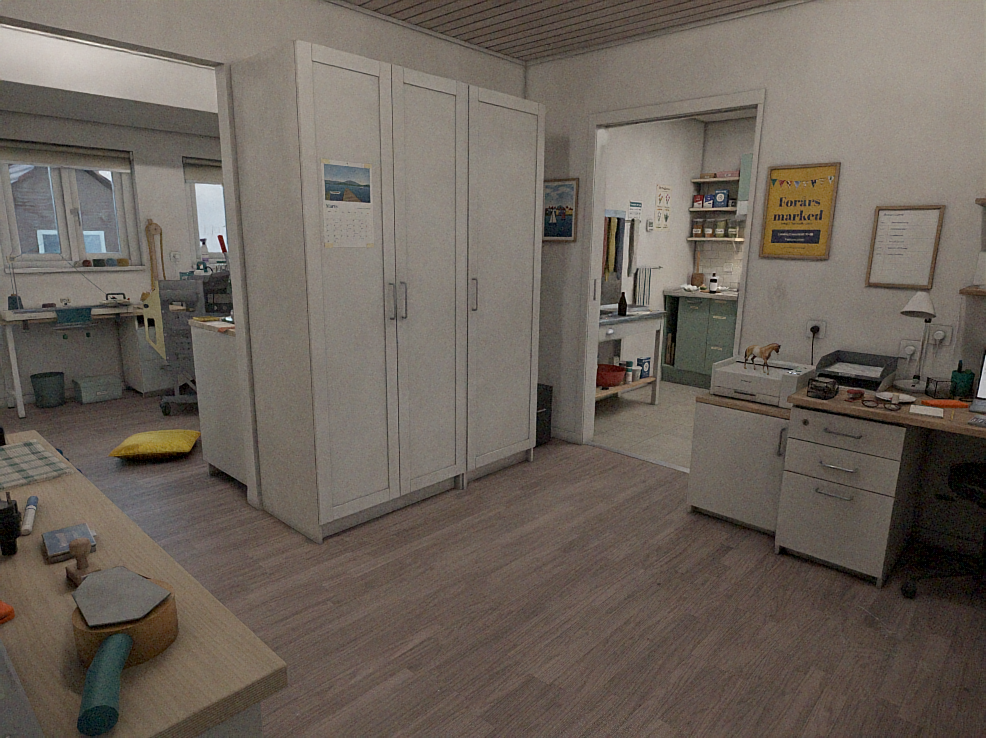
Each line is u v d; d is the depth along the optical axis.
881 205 2.820
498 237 3.315
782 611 2.343
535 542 2.845
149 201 5.417
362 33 3.150
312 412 2.659
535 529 2.972
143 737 0.593
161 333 4.572
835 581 2.556
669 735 1.749
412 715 1.808
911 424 2.302
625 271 5.356
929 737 1.756
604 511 3.179
